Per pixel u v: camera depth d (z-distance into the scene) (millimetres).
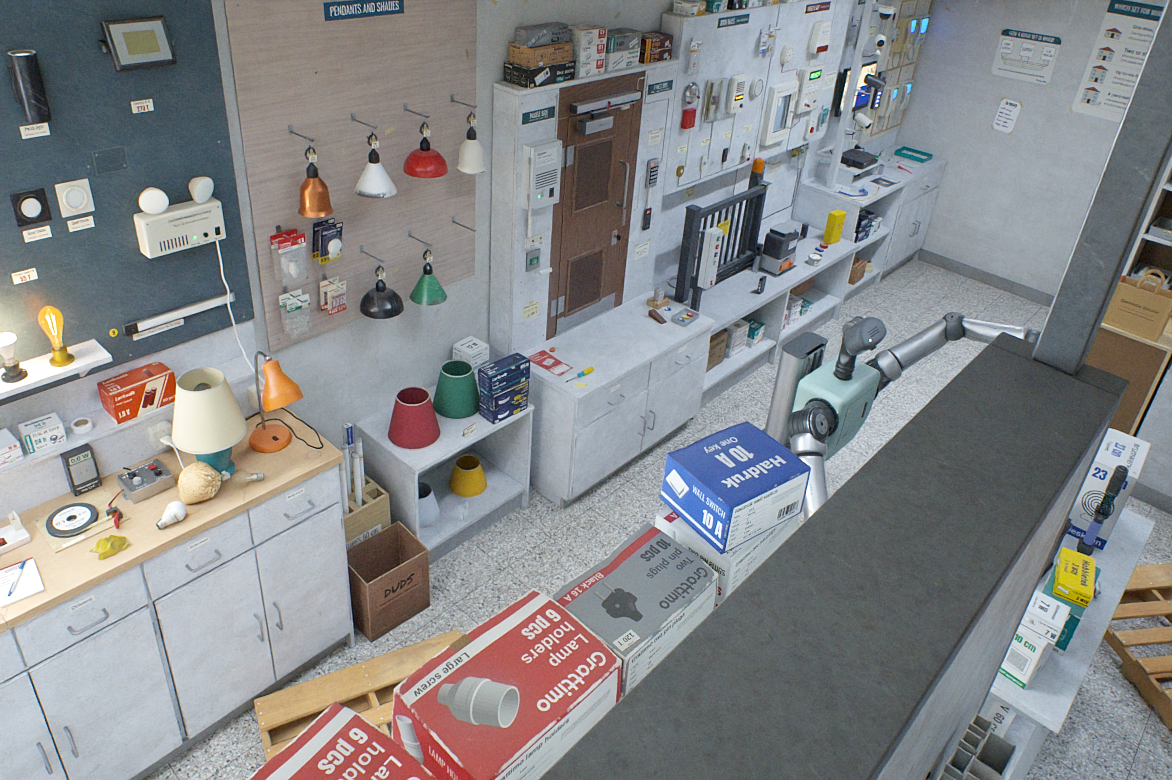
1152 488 4561
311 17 2827
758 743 436
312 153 2896
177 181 2663
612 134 4008
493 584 3756
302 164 3009
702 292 5036
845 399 2823
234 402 2698
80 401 2711
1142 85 673
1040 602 2471
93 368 2686
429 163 3210
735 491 813
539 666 672
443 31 3248
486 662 671
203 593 2716
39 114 2237
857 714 456
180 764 2950
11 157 2299
